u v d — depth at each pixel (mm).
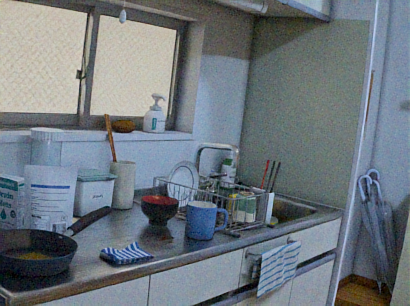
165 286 1178
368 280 3497
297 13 1908
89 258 1118
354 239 3489
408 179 3309
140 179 1779
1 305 854
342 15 1882
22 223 1237
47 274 975
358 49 1847
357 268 3558
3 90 1448
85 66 1628
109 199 1497
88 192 1433
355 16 1849
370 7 1808
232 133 2147
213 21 1928
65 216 1193
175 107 1986
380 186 3437
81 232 1296
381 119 3416
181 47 1953
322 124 1956
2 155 1346
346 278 3493
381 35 3270
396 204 3367
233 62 2068
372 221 3250
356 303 3186
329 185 1946
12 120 1483
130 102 1815
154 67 1874
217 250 1306
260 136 2135
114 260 1102
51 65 1564
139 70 1820
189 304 1262
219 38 1974
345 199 1906
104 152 1632
